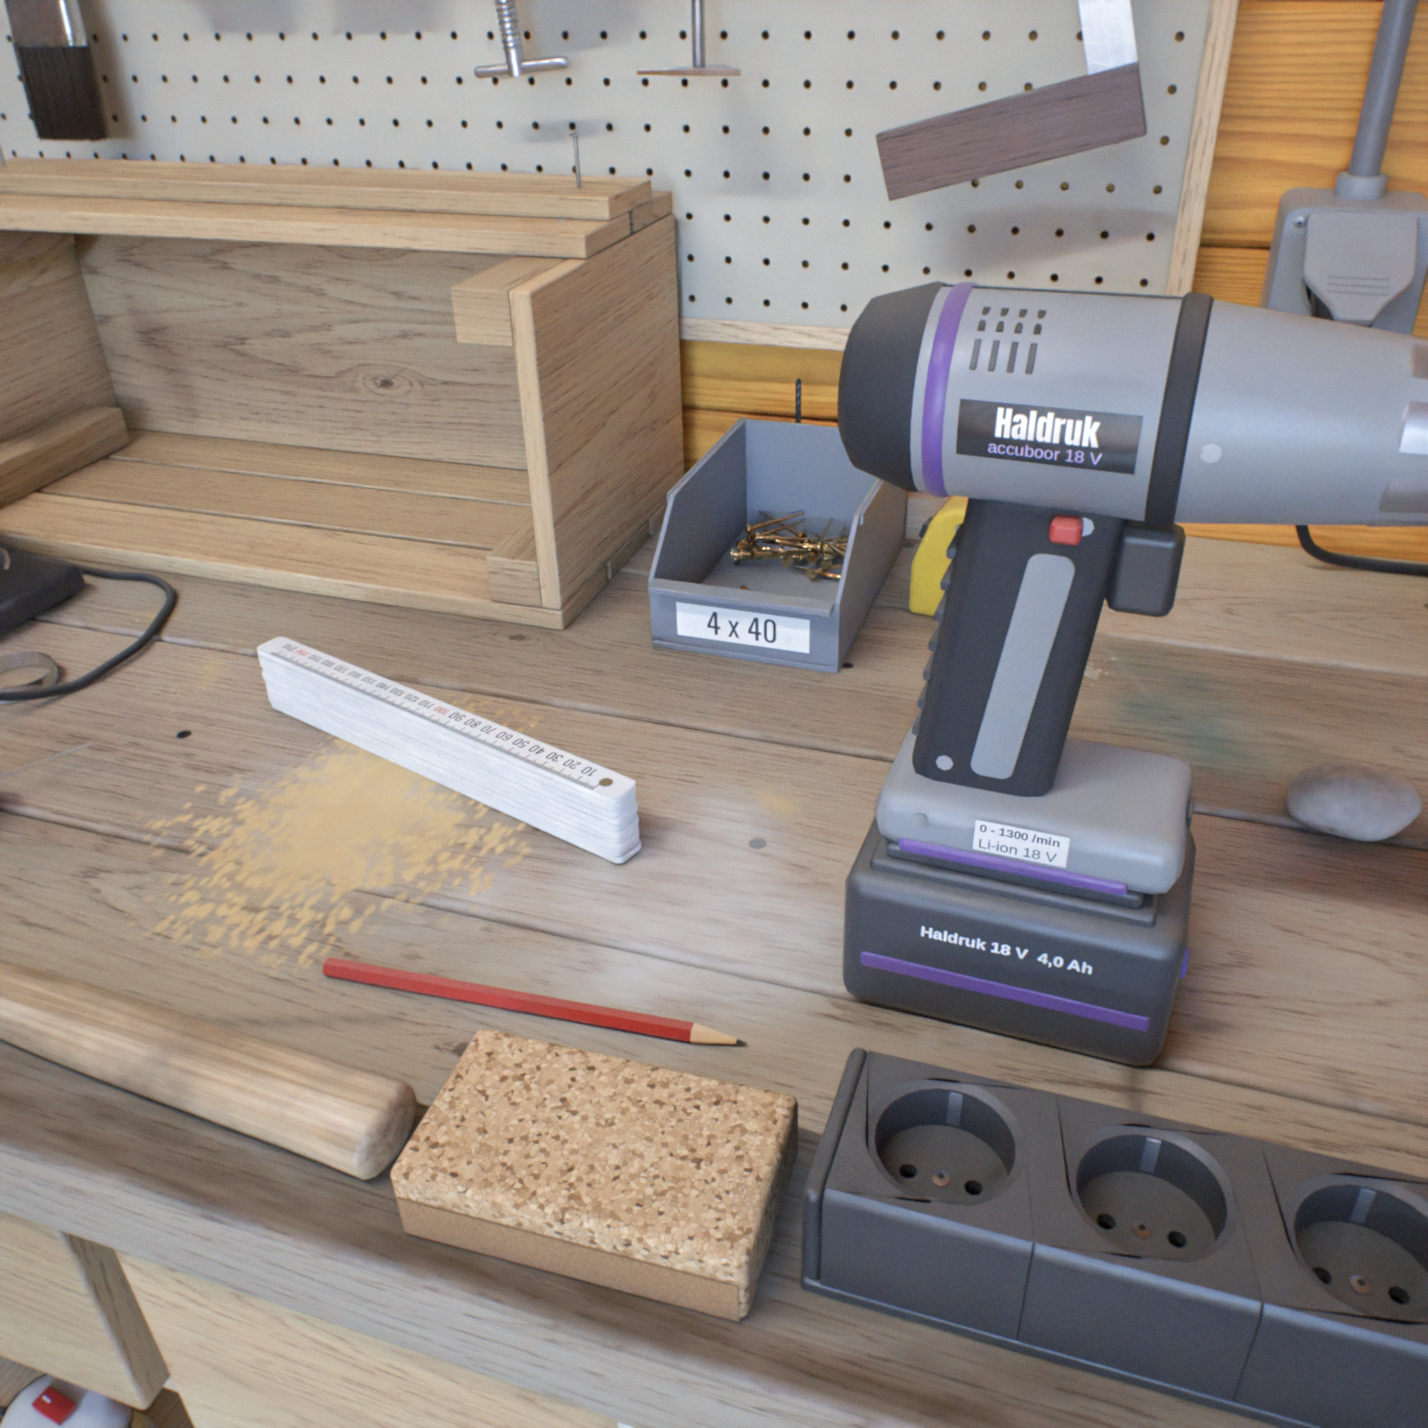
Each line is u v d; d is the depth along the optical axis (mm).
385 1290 385
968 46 691
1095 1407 338
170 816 576
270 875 536
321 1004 472
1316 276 630
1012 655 392
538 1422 420
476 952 494
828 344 798
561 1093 396
